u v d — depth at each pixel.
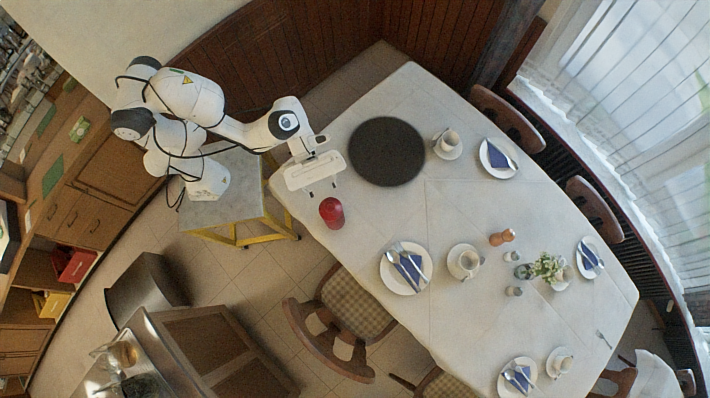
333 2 1.572
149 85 0.481
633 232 1.247
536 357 0.886
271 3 1.263
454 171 1.127
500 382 0.856
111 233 1.698
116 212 1.632
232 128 0.735
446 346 0.934
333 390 1.543
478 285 0.992
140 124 0.497
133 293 1.473
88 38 0.673
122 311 1.436
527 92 1.414
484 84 1.646
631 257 1.350
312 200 1.116
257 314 1.699
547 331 0.913
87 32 0.651
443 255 1.033
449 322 0.959
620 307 0.897
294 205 1.113
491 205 1.078
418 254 1.022
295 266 1.782
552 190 1.083
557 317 0.925
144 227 1.897
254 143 0.775
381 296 1.002
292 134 0.772
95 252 1.710
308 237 1.833
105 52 0.784
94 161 1.237
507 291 0.958
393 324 1.240
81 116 1.087
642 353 1.041
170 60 1.086
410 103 1.228
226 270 1.787
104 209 1.513
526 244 1.024
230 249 1.828
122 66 0.901
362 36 2.093
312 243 1.821
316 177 0.872
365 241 1.062
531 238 1.030
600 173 1.251
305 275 1.764
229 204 1.120
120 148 1.358
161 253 1.834
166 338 0.894
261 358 1.440
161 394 0.762
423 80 1.265
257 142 0.768
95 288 1.758
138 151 1.497
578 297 0.939
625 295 0.910
